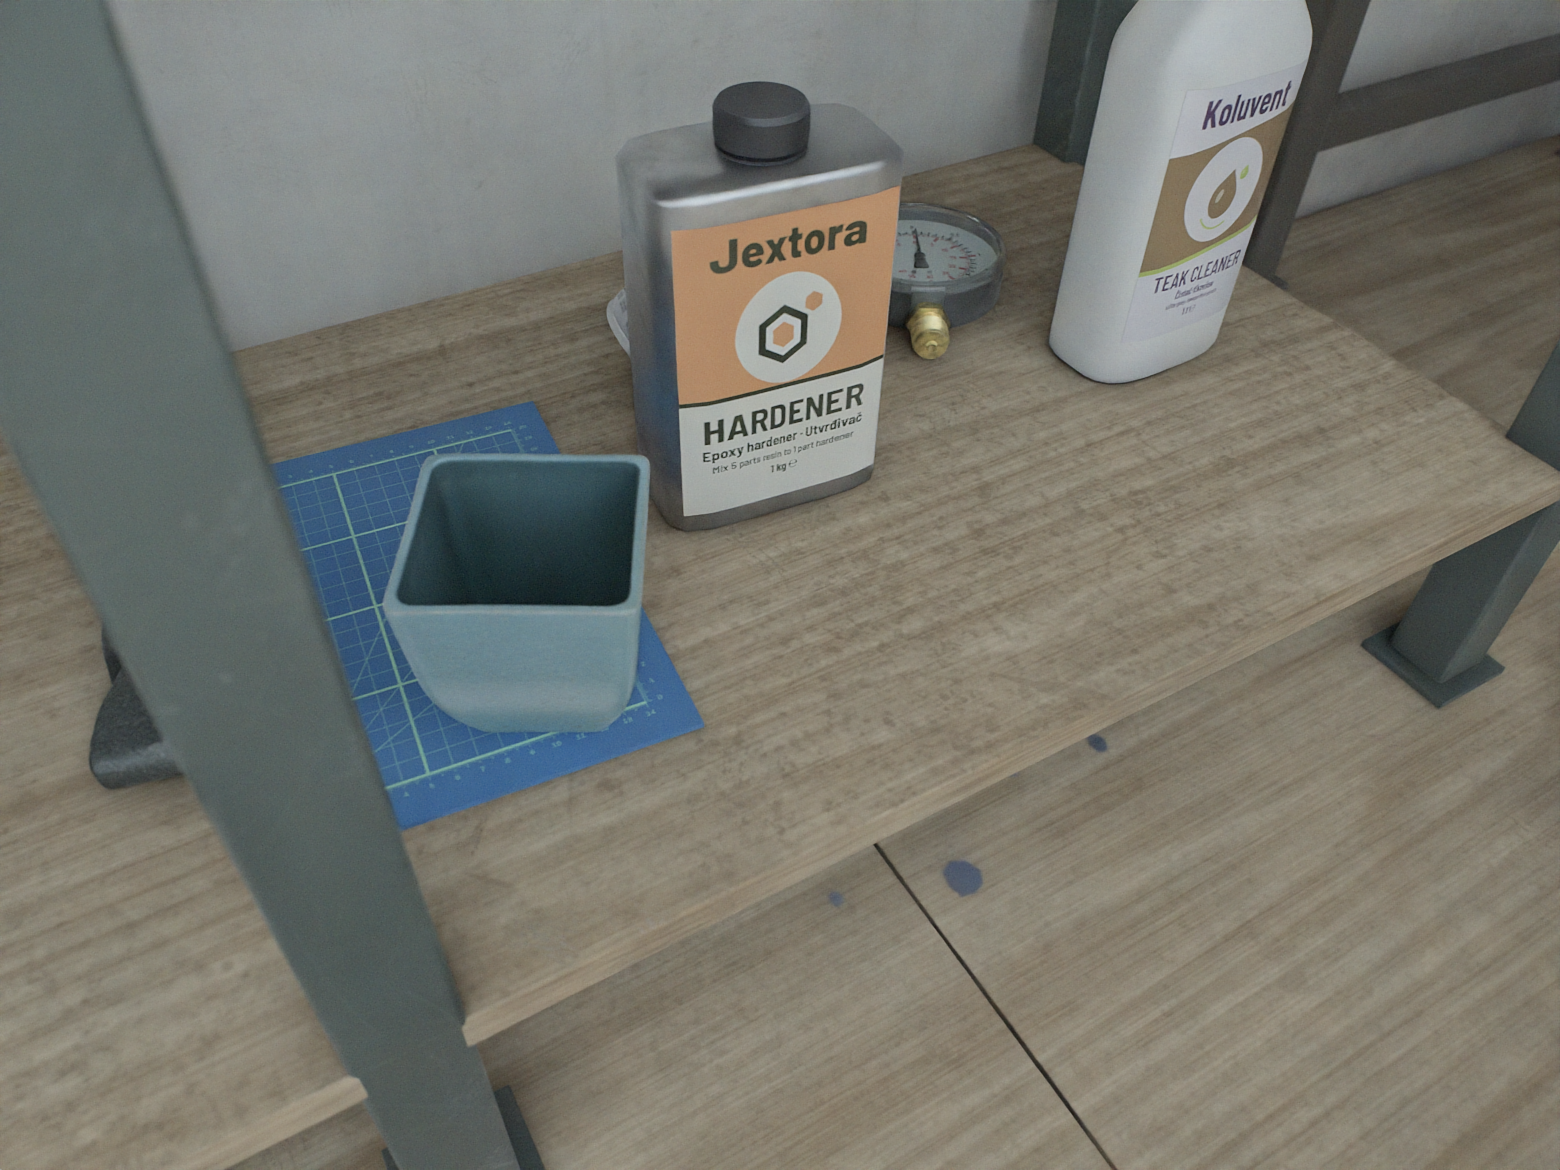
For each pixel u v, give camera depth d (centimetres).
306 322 72.0
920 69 83.1
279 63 62.4
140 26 58.3
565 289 72.8
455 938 42.3
